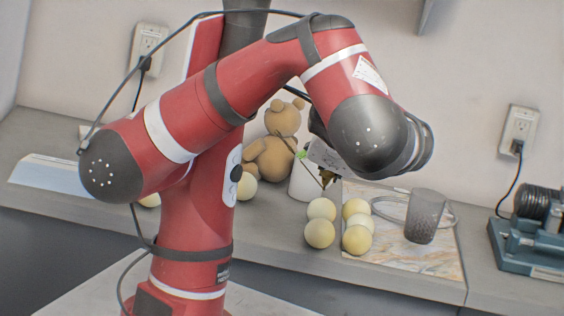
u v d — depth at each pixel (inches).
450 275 102.34
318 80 68.88
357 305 102.77
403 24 116.13
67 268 103.15
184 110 72.69
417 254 105.25
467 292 100.79
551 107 117.76
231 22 79.19
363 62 68.95
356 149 68.16
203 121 72.53
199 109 72.29
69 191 101.87
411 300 102.39
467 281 102.08
